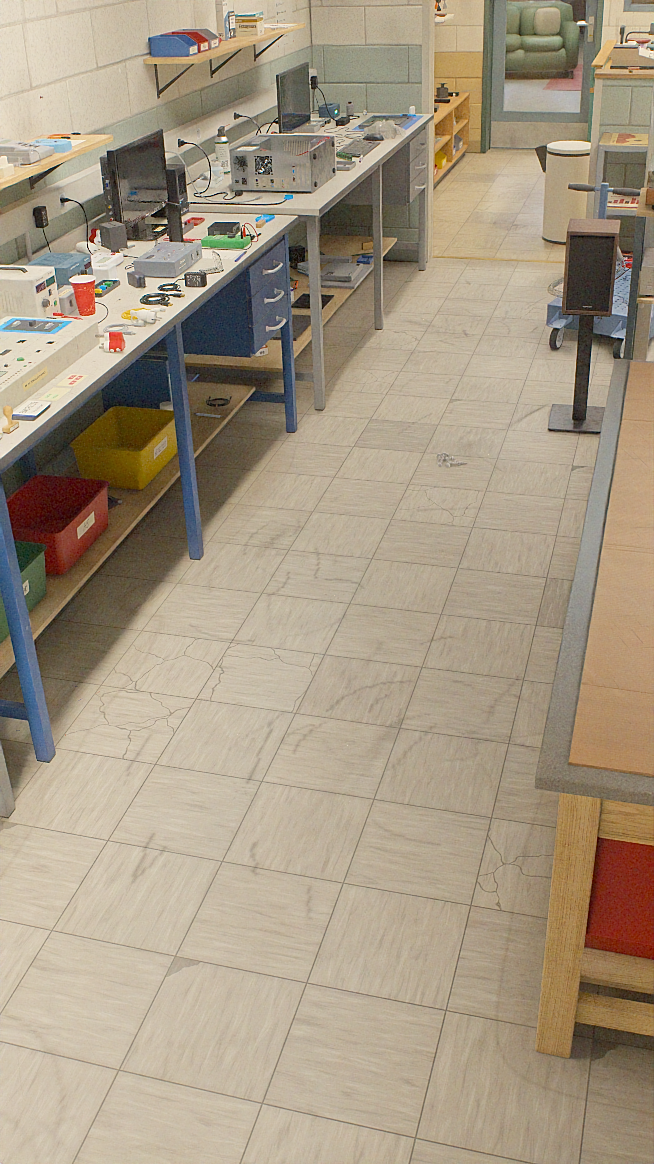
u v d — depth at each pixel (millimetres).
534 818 2857
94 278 3506
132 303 3621
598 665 2121
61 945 2552
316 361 5045
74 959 2517
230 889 2685
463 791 2952
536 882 2672
